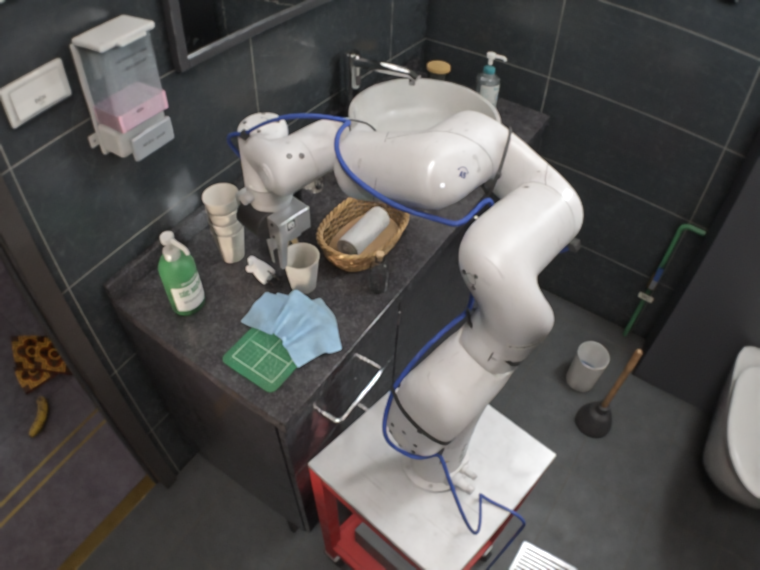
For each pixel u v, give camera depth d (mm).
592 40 1496
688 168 1561
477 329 626
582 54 1544
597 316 2166
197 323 1099
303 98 1419
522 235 525
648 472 1702
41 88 771
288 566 1504
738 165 1448
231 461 1411
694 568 1464
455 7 1685
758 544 1494
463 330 675
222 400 1082
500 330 566
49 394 1857
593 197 1846
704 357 1716
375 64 1389
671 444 1770
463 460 954
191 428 1446
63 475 1648
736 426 1314
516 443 1023
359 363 1173
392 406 726
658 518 1589
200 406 1224
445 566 864
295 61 1319
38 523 1525
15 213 833
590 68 1558
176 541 1534
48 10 727
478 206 607
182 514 1595
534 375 1975
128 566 1466
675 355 1791
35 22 718
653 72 1444
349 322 1110
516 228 527
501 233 522
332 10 1340
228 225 1127
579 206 578
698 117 1442
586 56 1541
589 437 1800
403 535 902
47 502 1577
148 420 1436
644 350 1966
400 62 1761
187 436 1557
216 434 1309
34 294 942
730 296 1519
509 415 1863
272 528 1582
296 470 1133
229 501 1634
